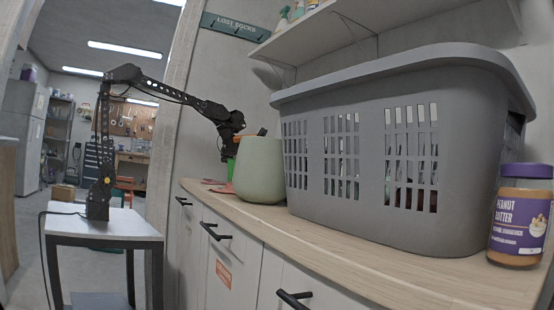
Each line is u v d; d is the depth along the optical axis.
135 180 5.790
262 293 0.463
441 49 0.268
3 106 2.526
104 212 0.851
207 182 1.061
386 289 0.237
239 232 0.584
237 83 1.387
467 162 0.278
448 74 0.282
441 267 0.259
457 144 0.282
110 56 3.951
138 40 3.320
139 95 5.847
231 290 0.603
